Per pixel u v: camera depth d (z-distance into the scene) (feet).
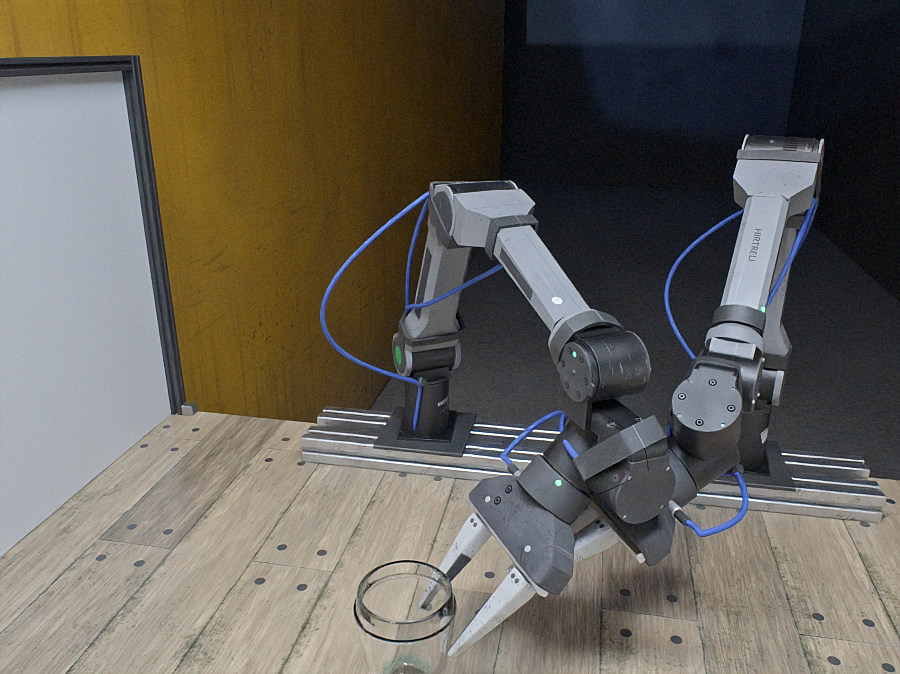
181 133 4.798
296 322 6.914
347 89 7.766
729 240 17.773
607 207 21.408
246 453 3.684
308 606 2.673
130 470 3.530
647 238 17.923
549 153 24.745
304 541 3.028
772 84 22.658
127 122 3.505
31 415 3.030
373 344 9.410
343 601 2.699
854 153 16.484
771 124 23.061
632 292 13.945
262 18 5.771
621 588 2.767
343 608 2.665
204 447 3.738
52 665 2.404
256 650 2.475
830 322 12.444
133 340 3.685
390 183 9.604
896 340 11.678
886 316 12.735
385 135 9.224
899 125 14.013
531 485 2.138
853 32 17.121
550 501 2.108
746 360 2.352
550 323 2.190
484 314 12.771
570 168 24.780
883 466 8.129
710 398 2.117
